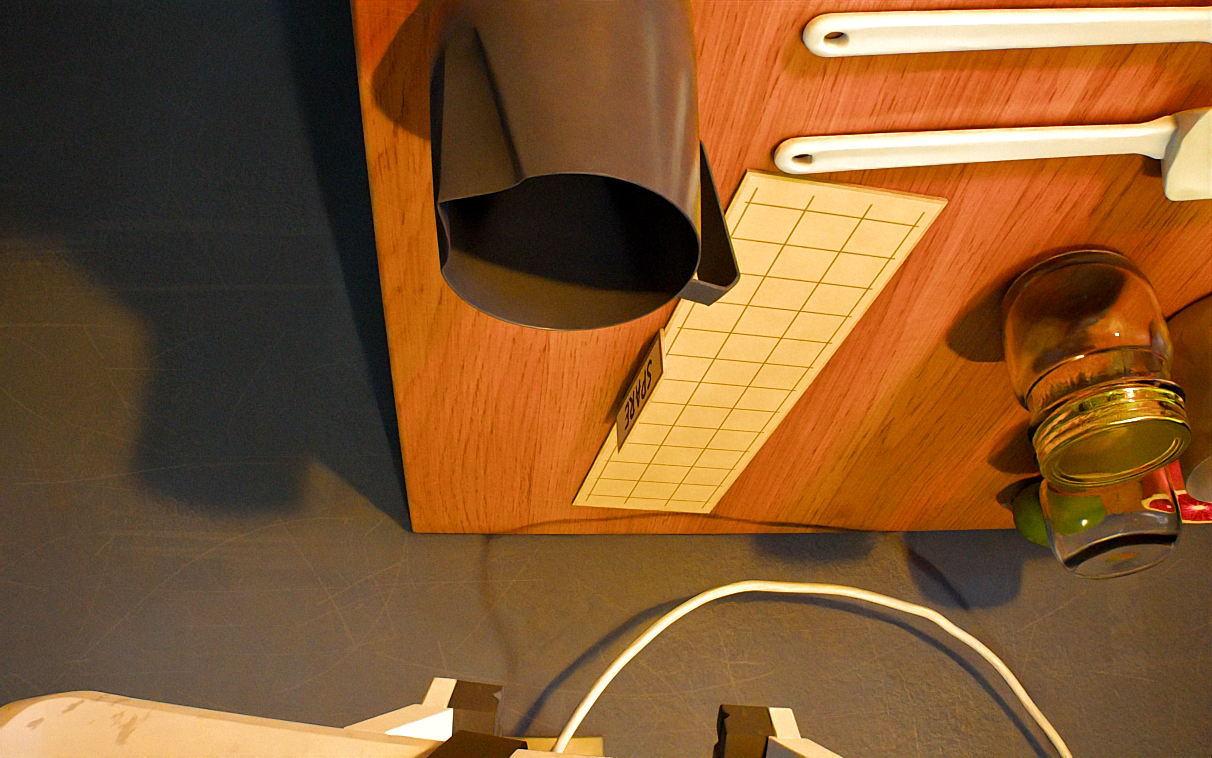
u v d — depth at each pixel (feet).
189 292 2.920
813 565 2.656
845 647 2.555
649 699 2.465
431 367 1.972
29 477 2.617
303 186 3.124
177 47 3.376
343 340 2.879
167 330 2.856
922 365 2.012
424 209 1.600
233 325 2.878
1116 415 1.548
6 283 2.894
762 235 1.659
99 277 2.924
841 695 2.496
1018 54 1.354
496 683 2.460
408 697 2.429
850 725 2.461
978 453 2.335
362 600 2.534
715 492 2.433
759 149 1.508
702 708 2.462
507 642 2.510
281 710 2.390
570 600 2.572
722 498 2.482
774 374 2.008
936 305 1.844
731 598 2.600
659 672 2.499
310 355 2.850
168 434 2.707
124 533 2.567
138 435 2.699
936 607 2.619
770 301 1.809
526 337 1.898
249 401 2.770
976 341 1.945
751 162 1.531
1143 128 1.433
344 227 3.061
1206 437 1.754
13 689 2.354
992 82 1.398
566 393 2.063
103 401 2.738
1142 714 2.506
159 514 2.599
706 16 1.303
